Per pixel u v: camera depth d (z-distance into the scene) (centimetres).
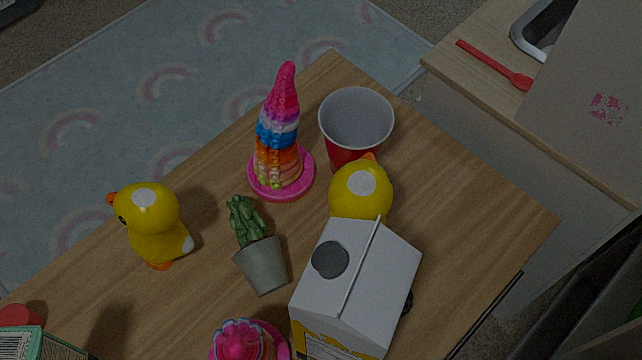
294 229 71.7
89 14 155.6
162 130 135.6
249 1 157.7
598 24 54.1
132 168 130.2
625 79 55.9
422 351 64.1
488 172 76.1
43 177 128.9
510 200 73.9
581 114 62.9
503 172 80.7
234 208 66.6
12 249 120.1
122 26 152.6
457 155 77.4
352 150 65.1
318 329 46.9
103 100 140.0
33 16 155.0
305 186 73.1
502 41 78.3
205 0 157.8
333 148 67.0
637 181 63.4
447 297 67.3
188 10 155.8
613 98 58.3
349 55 147.9
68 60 146.4
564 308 111.3
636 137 59.5
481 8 81.5
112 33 151.3
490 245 70.7
